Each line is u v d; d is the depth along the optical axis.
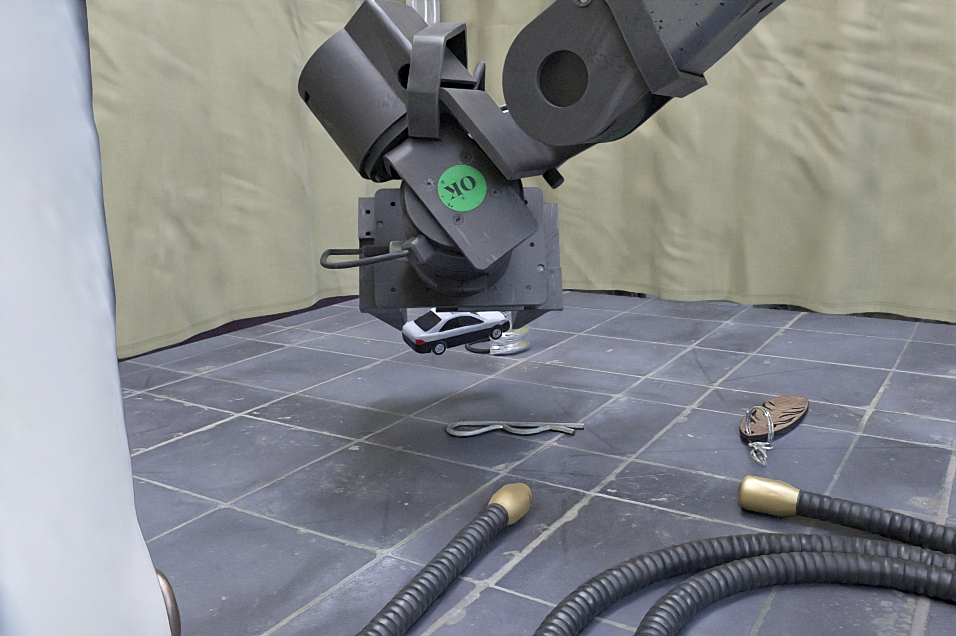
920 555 0.355
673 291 0.948
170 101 0.782
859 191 0.834
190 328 0.824
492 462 0.496
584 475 0.474
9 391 0.079
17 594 0.074
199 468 0.497
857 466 0.478
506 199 0.407
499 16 1.009
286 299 0.929
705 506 0.432
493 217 0.405
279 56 0.884
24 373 0.081
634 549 0.390
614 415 0.572
